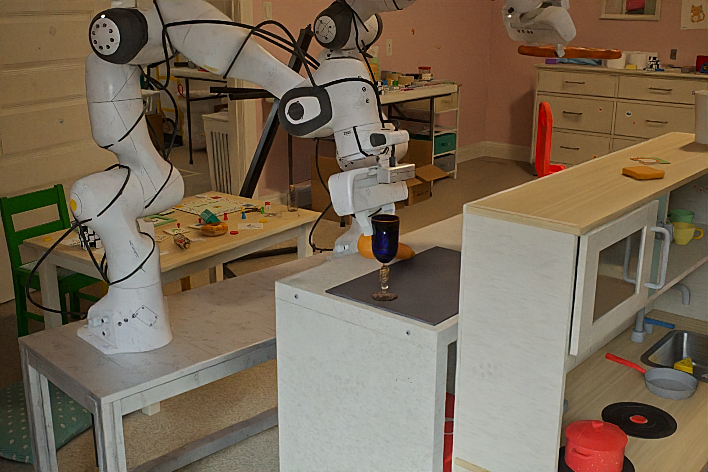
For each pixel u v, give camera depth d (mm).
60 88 3665
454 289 1563
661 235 1417
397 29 5643
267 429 2565
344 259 1748
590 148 5759
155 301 1757
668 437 1476
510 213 1233
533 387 1276
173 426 2581
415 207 5199
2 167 3451
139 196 1673
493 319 1297
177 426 2581
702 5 5491
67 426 2442
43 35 3545
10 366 2986
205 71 6039
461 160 6579
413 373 1433
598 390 1649
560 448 1435
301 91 1456
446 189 5673
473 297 1312
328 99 1445
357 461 1577
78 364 1691
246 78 1586
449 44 6160
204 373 1715
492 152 6783
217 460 2395
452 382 1864
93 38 1530
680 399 1610
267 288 2126
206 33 1498
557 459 1287
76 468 2352
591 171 1523
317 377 1598
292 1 4829
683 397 1607
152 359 1715
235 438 2289
